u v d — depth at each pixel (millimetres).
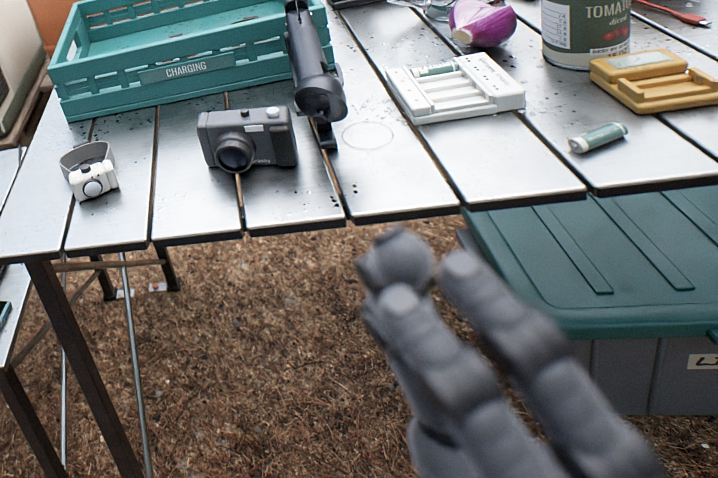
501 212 1028
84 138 820
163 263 1332
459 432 206
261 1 1033
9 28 1976
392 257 237
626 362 841
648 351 824
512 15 683
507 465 196
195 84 818
